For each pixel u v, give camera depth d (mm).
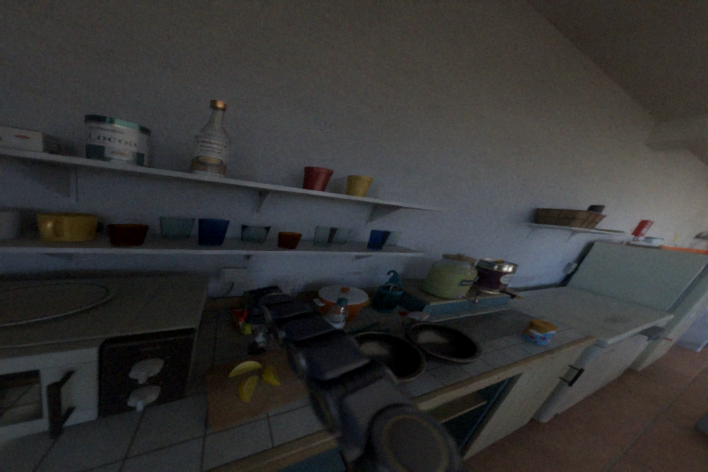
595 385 1269
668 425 1199
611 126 1370
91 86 505
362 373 197
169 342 381
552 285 1955
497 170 1126
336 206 856
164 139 588
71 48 474
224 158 544
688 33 893
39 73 470
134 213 623
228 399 448
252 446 378
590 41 979
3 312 391
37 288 482
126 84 524
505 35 857
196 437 382
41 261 586
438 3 721
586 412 1227
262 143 679
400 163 893
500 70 908
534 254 1613
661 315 1366
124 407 395
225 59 575
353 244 860
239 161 674
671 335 1478
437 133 906
